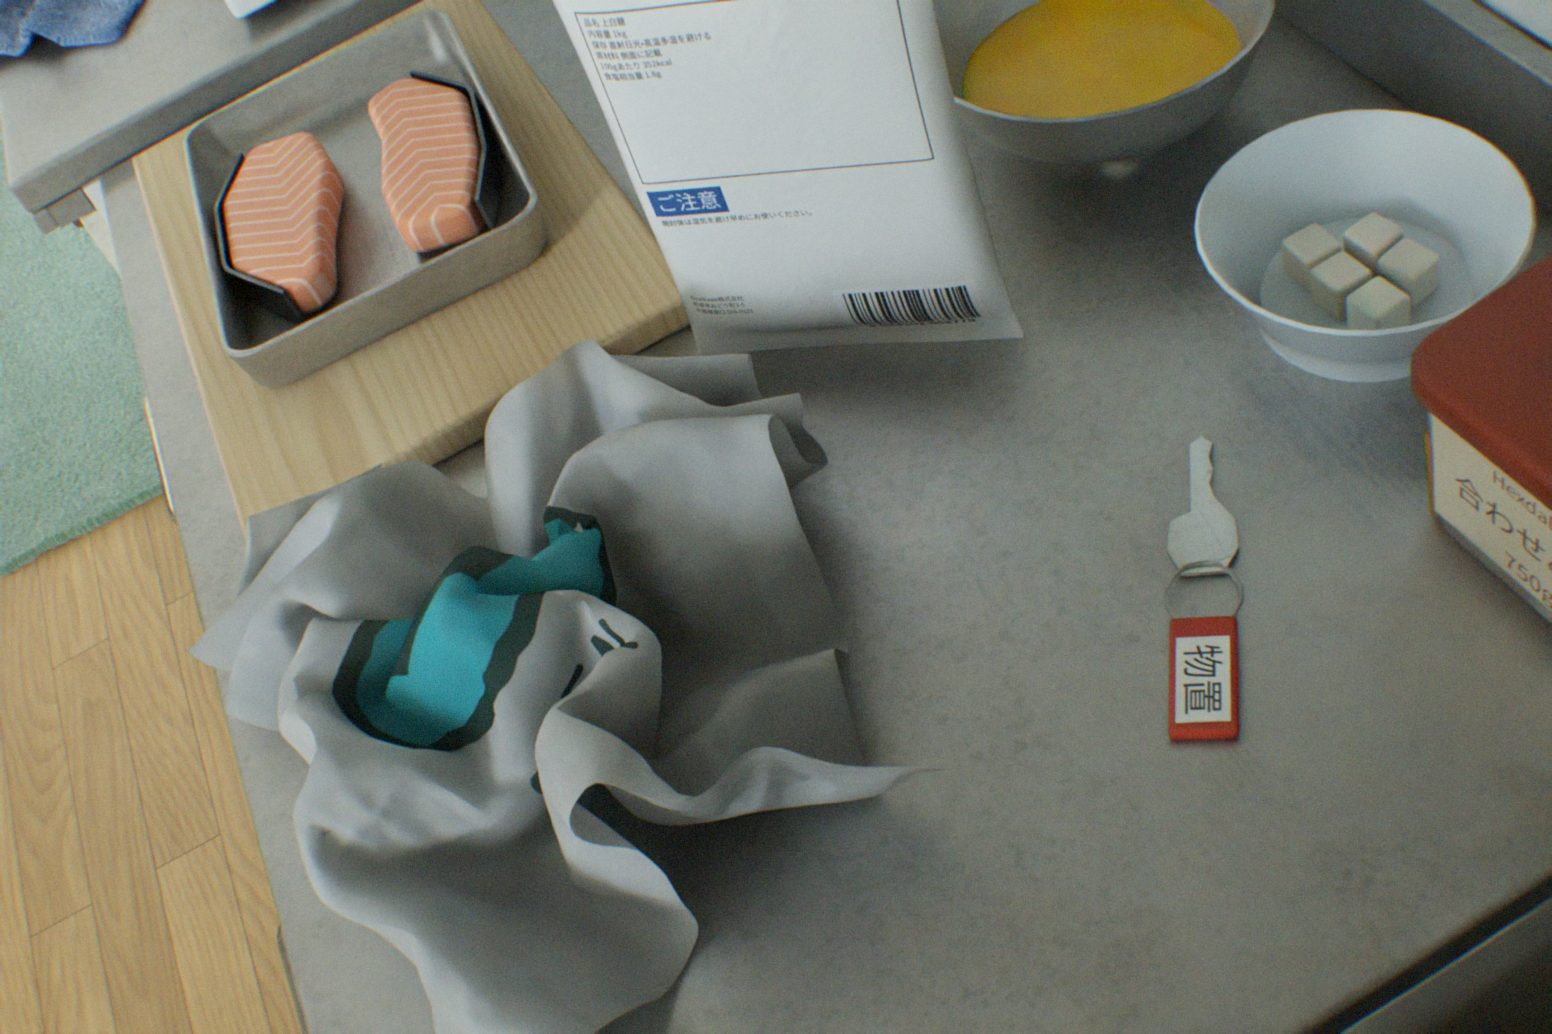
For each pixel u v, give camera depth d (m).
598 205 0.750
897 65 0.545
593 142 0.811
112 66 0.973
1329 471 0.569
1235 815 0.499
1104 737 0.529
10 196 2.586
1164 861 0.496
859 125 0.567
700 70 0.561
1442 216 0.612
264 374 0.716
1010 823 0.519
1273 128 0.687
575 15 0.560
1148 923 0.485
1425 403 0.489
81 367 2.216
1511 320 0.489
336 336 0.715
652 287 0.703
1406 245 0.595
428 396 0.698
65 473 2.078
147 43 0.979
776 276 0.632
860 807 0.537
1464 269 0.602
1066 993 0.478
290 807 0.600
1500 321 0.490
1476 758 0.488
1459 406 0.476
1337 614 0.533
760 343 0.681
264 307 0.762
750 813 0.547
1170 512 0.577
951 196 0.586
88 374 2.198
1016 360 0.642
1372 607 0.531
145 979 1.558
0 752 1.807
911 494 0.614
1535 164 0.609
